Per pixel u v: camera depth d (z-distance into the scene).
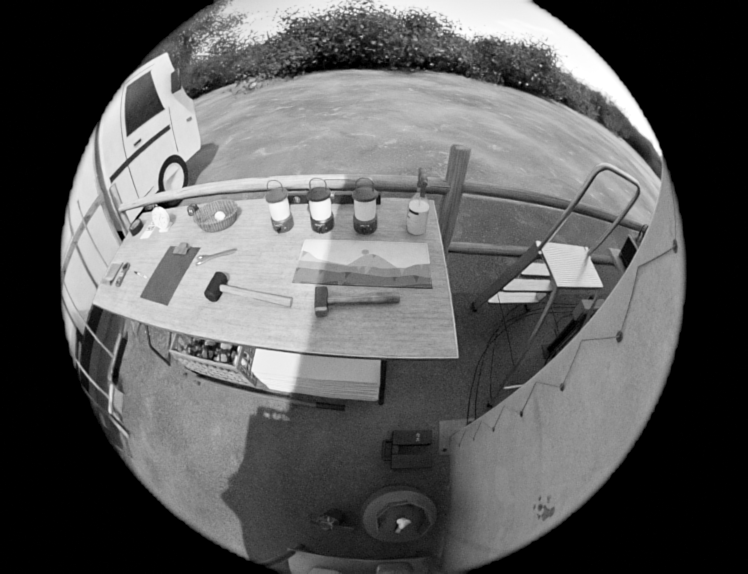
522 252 1.643
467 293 1.853
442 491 1.006
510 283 1.403
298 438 1.216
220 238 1.089
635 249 0.901
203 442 1.105
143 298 0.854
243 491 0.938
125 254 1.047
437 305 0.867
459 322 1.701
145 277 0.926
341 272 0.954
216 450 1.090
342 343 0.780
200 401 1.282
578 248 1.032
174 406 1.220
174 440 1.054
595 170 0.579
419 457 1.075
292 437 1.217
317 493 1.005
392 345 0.777
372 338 0.792
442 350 0.763
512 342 1.585
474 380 1.436
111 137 1.116
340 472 1.099
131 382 1.238
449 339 0.786
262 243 1.060
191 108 2.414
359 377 1.176
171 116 2.070
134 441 0.896
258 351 1.244
